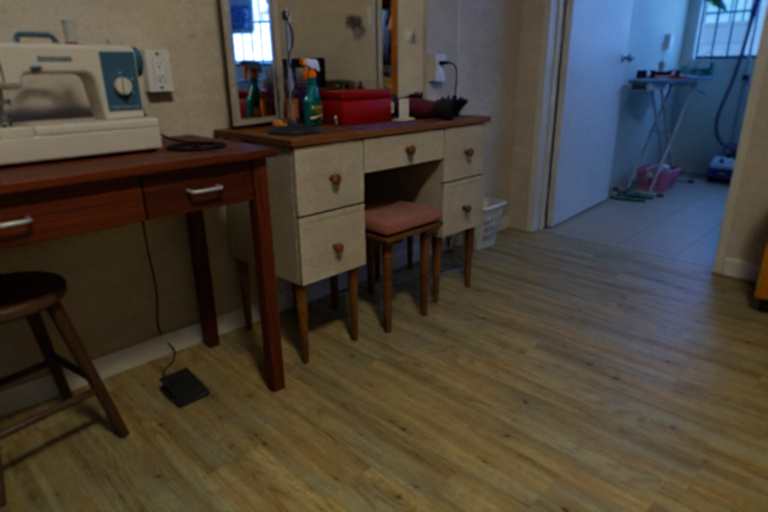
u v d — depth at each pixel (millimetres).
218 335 1953
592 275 2577
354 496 1261
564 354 1873
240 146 1483
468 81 2770
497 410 1571
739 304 2247
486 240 2961
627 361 1824
